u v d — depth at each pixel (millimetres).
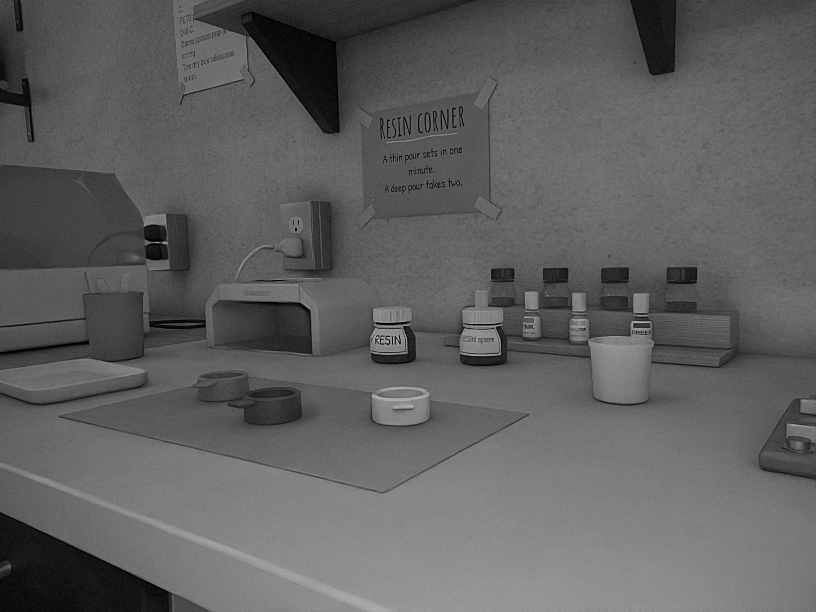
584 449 419
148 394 623
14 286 915
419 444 433
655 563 269
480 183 948
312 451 425
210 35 1274
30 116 1725
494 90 924
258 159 1229
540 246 903
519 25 893
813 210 712
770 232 737
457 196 973
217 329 922
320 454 418
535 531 301
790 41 712
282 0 906
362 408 536
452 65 961
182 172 1372
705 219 775
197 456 427
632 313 771
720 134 758
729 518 312
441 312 1012
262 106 1209
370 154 1065
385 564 274
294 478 380
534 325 813
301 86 1026
